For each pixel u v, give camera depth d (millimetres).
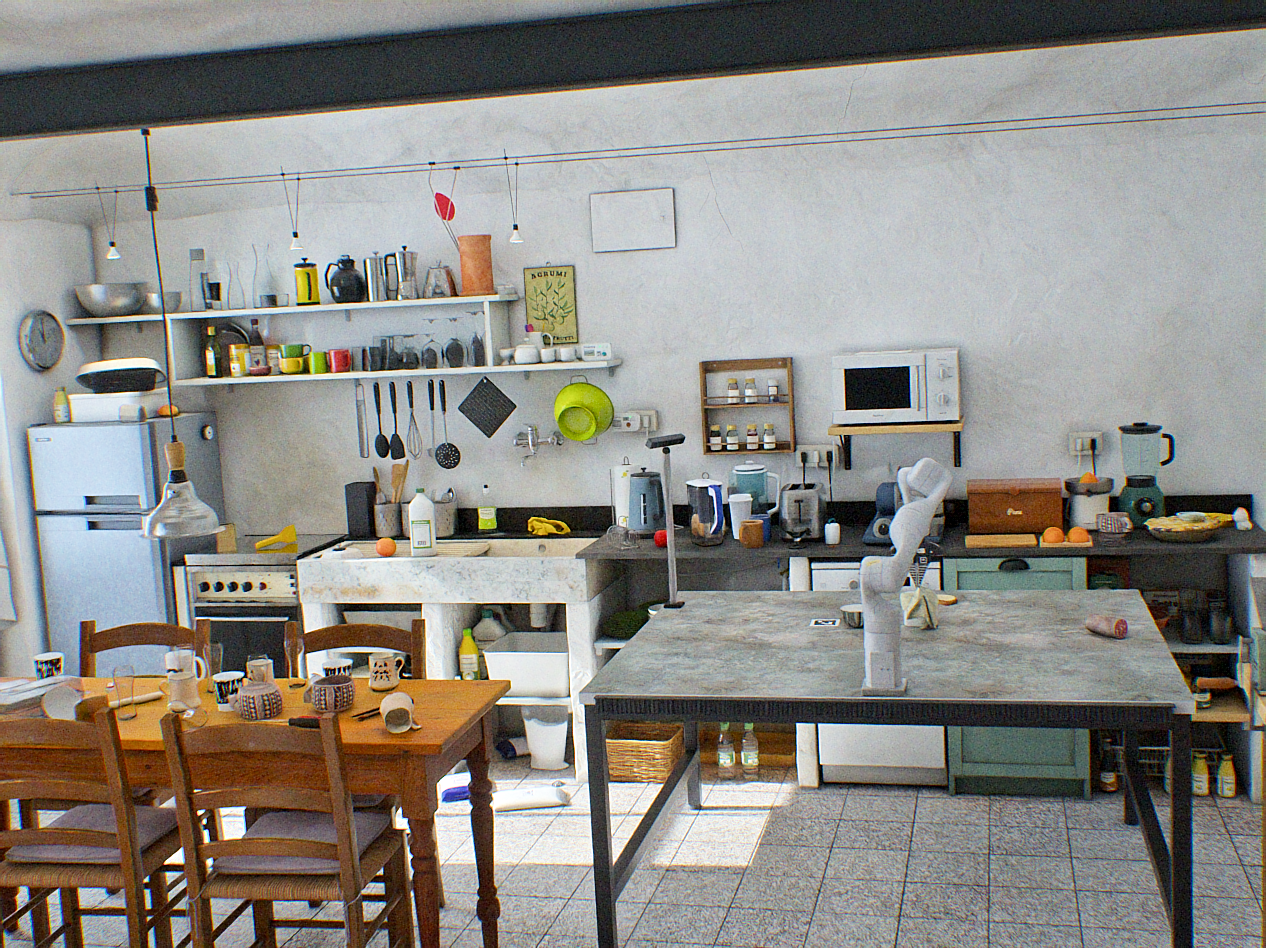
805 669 3915
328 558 5619
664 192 5634
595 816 3848
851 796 5142
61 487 5774
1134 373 5299
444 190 5866
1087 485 5121
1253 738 4830
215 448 6150
